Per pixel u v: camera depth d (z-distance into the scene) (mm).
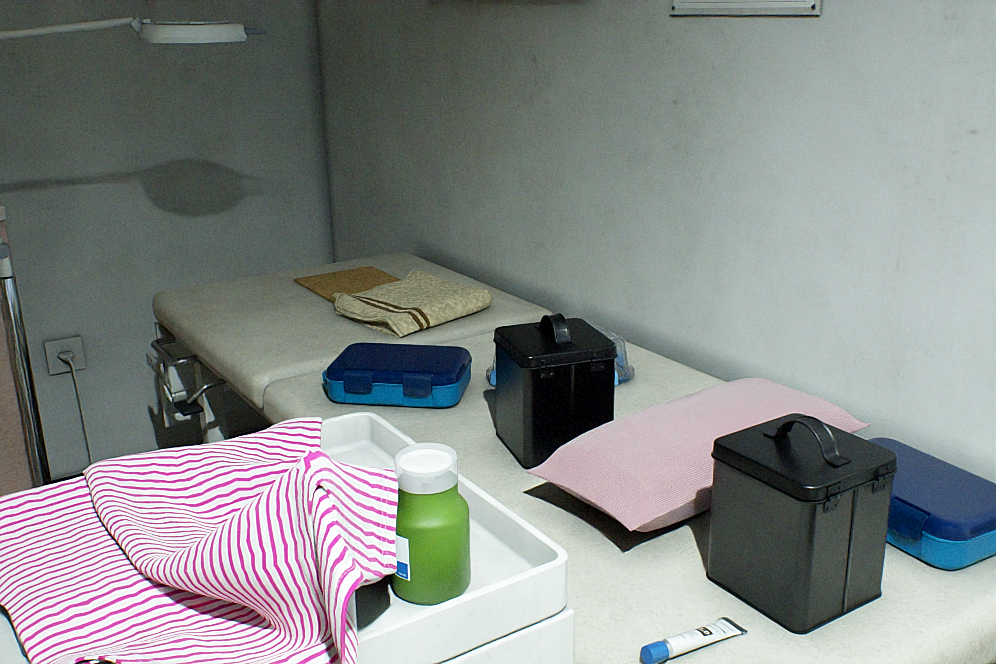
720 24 1536
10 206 2458
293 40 2740
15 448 2194
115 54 2501
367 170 2667
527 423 1290
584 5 1796
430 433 1426
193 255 2738
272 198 2822
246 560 690
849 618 993
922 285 1327
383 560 711
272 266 2874
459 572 772
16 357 1853
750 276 1580
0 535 830
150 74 2559
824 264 1454
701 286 1677
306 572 671
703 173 1624
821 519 936
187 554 723
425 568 758
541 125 1972
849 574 985
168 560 738
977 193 1240
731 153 1565
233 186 2751
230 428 2931
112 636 723
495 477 1292
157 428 2808
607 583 1056
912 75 1283
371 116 2588
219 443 957
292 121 2797
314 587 670
